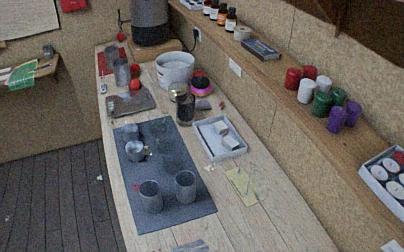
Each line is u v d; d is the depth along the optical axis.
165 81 1.241
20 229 1.511
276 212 0.778
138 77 1.370
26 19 1.357
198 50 1.459
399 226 0.312
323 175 0.699
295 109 0.527
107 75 1.391
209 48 1.302
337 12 0.482
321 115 0.502
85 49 1.713
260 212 0.780
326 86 0.534
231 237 0.715
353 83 0.523
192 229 0.735
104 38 1.725
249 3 0.849
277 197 0.822
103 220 1.661
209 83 1.228
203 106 1.181
